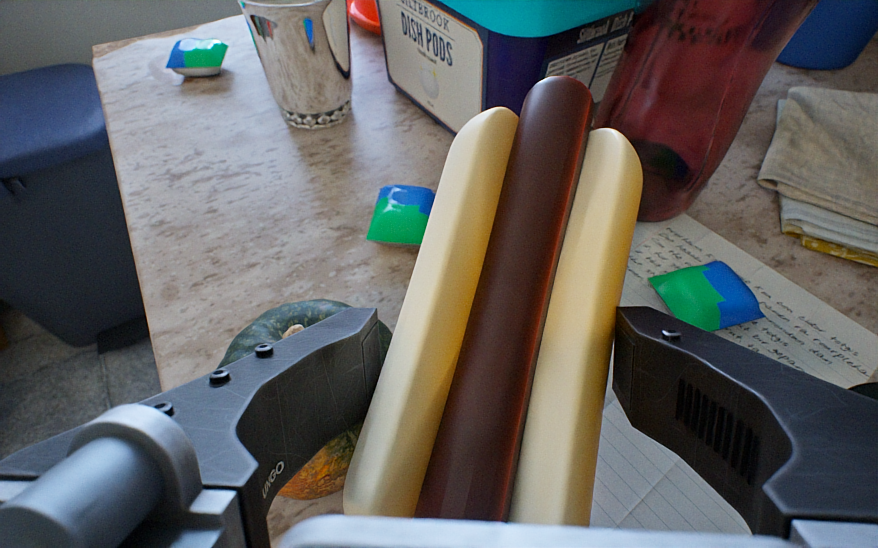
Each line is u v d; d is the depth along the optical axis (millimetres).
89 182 929
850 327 223
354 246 253
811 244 254
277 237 257
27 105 901
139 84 359
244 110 338
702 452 96
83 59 1141
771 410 76
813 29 365
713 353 97
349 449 147
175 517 61
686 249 255
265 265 244
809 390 81
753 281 241
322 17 265
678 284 213
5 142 830
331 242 255
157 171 292
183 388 93
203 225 262
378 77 371
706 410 94
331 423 116
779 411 75
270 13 256
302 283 237
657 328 112
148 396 1154
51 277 1036
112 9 1103
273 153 306
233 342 165
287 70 284
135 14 1132
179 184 285
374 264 245
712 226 267
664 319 118
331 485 149
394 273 242
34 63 1099
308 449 108
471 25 237
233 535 63
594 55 258
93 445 57
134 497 55
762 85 370
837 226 256
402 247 253
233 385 93
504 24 216
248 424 85
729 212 275
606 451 184
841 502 56
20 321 1290
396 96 353
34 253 976
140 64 379
